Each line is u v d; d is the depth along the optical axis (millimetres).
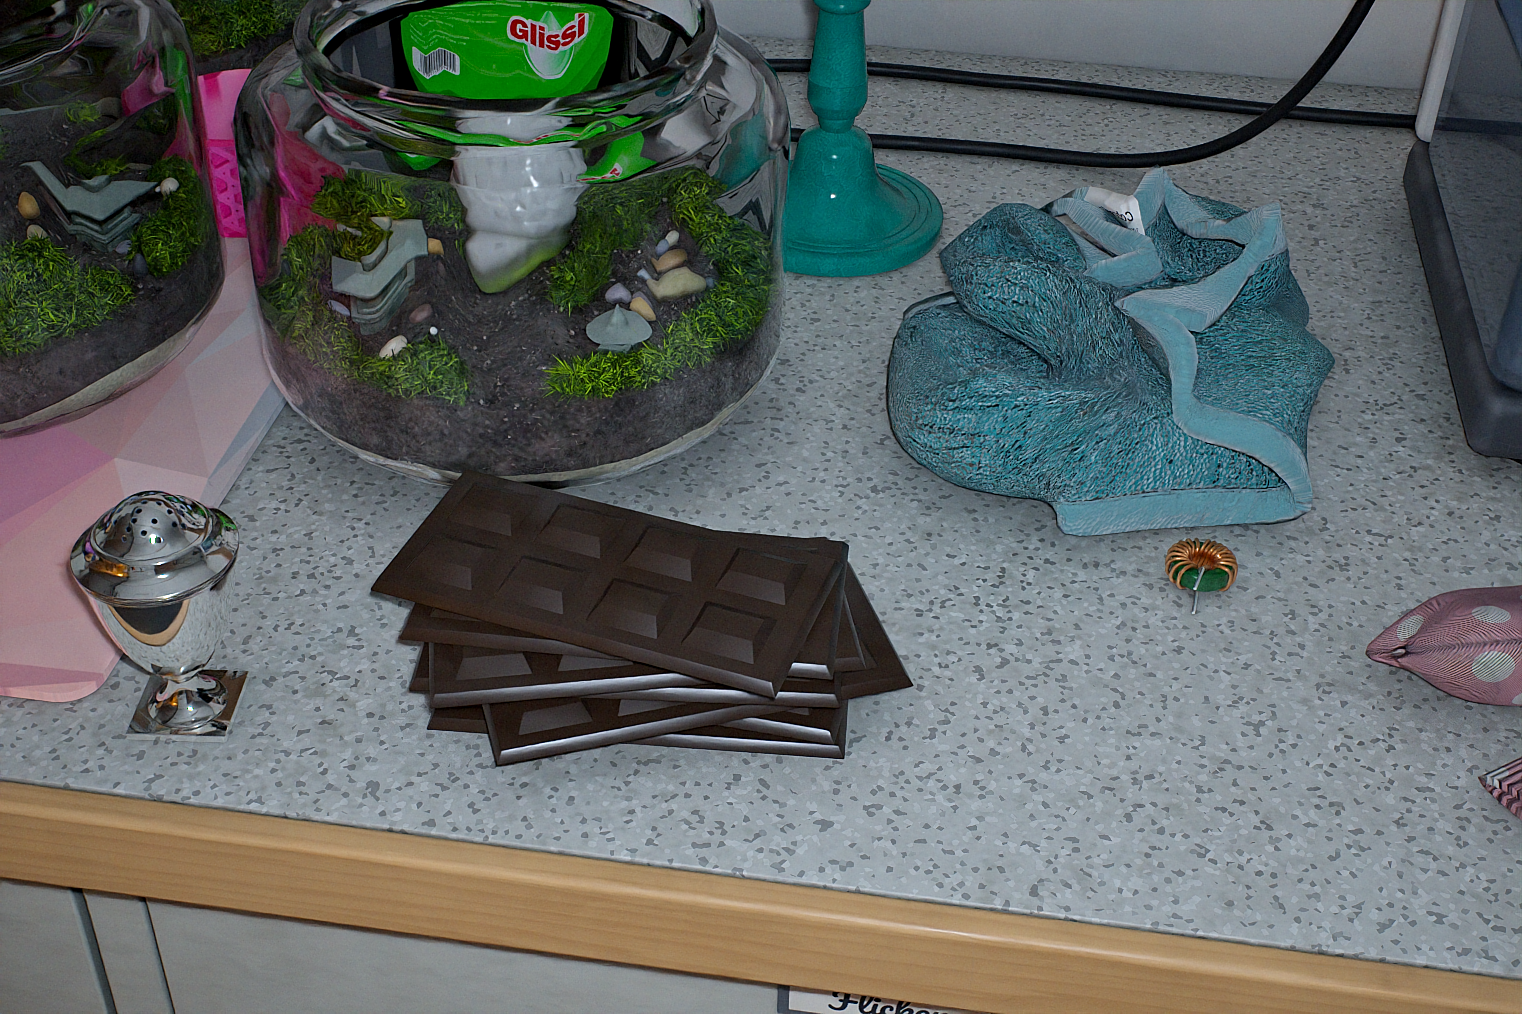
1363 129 966
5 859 583
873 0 1028
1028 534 687
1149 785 586
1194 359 677
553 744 570
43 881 586
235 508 690
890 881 552
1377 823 575
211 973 650
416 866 556
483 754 591
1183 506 682
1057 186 908
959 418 678
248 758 587
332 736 596
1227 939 539
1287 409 676
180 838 564
